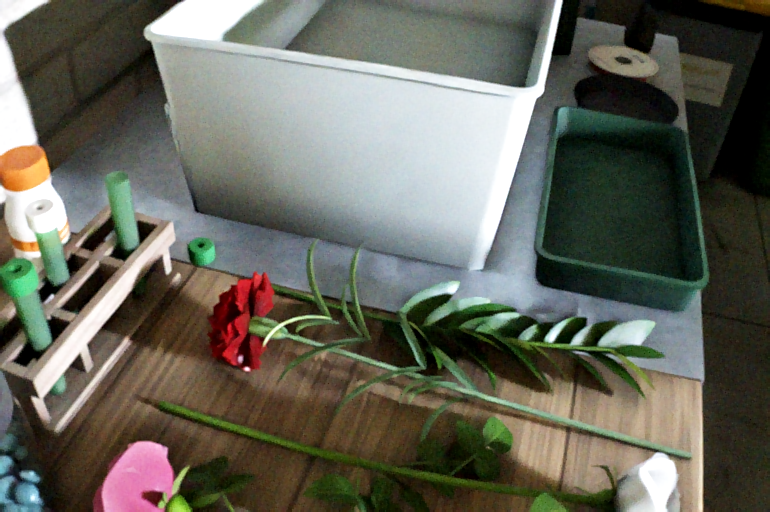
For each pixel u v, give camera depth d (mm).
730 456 1532
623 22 2702
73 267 522
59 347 442
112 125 764
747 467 1508
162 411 481
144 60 855
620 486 406
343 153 566
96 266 507
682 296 574
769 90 2198
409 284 598
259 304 515
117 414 476
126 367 509
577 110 776
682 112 867
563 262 576
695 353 553
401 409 496
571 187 718
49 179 501
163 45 539
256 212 632
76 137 752
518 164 748
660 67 966
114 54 786
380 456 467
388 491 421
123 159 714
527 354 545
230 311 486
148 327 541
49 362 432
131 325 530
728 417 1620
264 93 546
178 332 540
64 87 712
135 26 814
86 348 484
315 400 500
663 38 1050
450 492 442
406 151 550
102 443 456
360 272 606
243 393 500
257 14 720
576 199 703
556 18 602
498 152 529
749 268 2056
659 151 778
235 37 682
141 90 865
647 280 568
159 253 540
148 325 543
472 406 504
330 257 618
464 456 458
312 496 394
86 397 480
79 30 715
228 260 607
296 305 571
